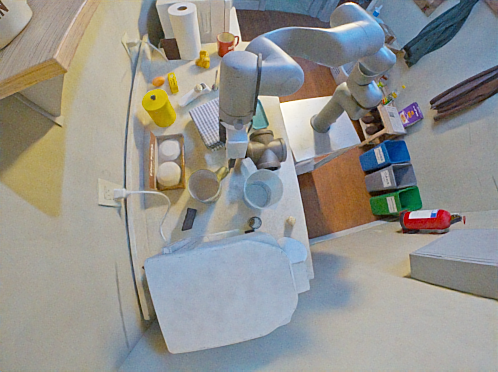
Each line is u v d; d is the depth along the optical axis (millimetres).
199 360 310
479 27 583
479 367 118
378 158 1518
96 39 324
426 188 1339
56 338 156
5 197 136
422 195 1388
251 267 285
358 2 2708
